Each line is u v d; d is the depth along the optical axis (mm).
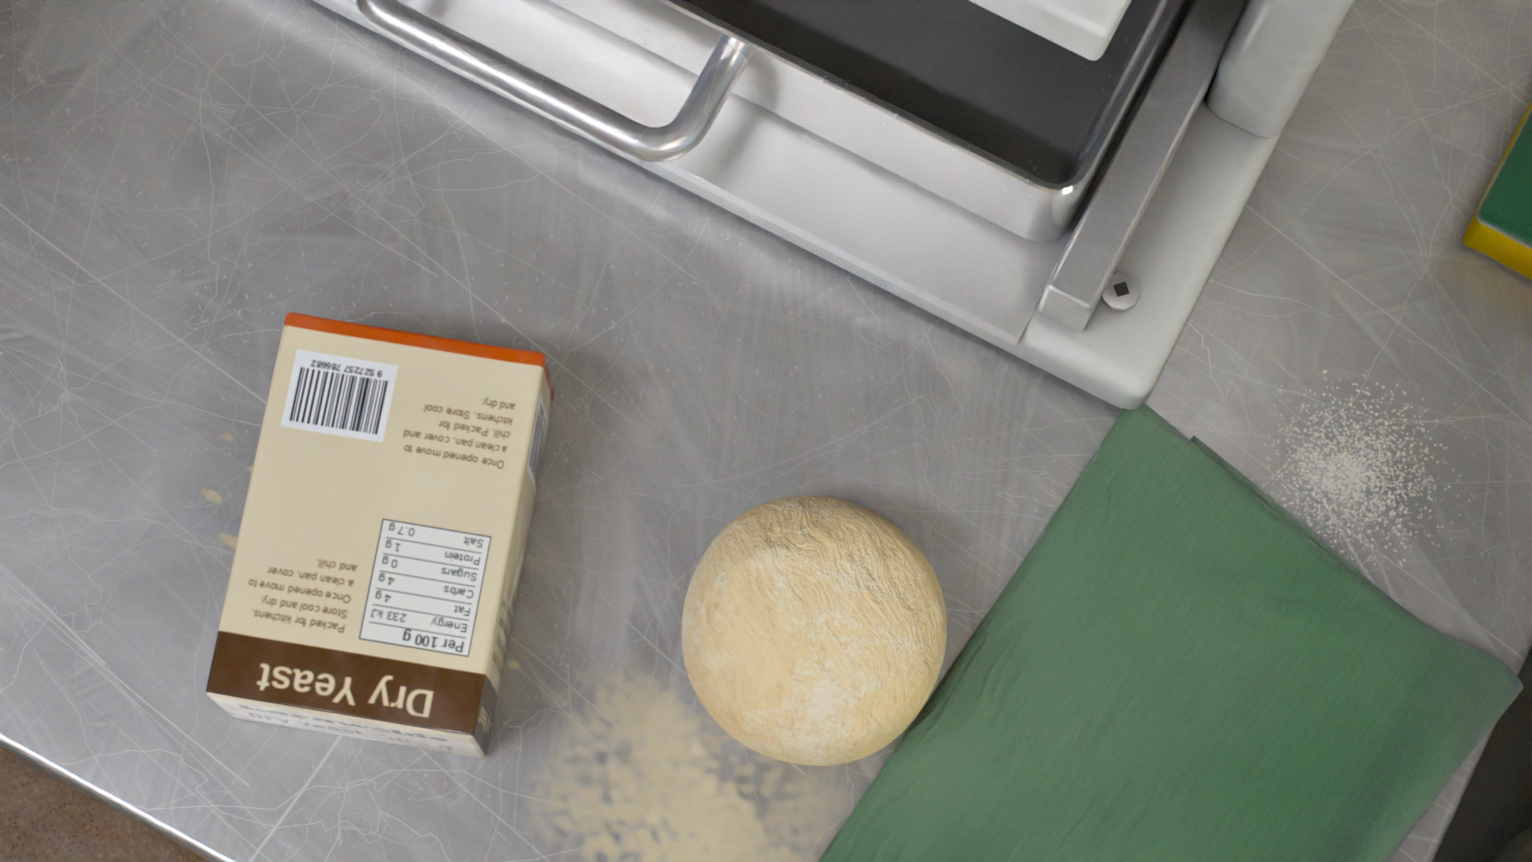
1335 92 984
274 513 890
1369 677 929
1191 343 960
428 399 900
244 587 883
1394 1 993
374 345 905
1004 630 931
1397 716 924
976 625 935
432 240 966
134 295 960
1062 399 955
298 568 885
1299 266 968
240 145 974
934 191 933
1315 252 969
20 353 954
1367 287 966
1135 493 943
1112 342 929
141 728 922
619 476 946
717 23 896
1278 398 956
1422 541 944
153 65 981
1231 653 931
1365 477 949
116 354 954
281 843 913
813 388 954
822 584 879
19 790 1634
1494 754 1355
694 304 961
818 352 958
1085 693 926
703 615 891
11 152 972
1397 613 933
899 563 891
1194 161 945
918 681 891
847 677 877
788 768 922
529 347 957
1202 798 918
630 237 967
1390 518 946
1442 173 977
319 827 915
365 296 961
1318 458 951
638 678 929
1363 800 912
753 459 948
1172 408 954
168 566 936
